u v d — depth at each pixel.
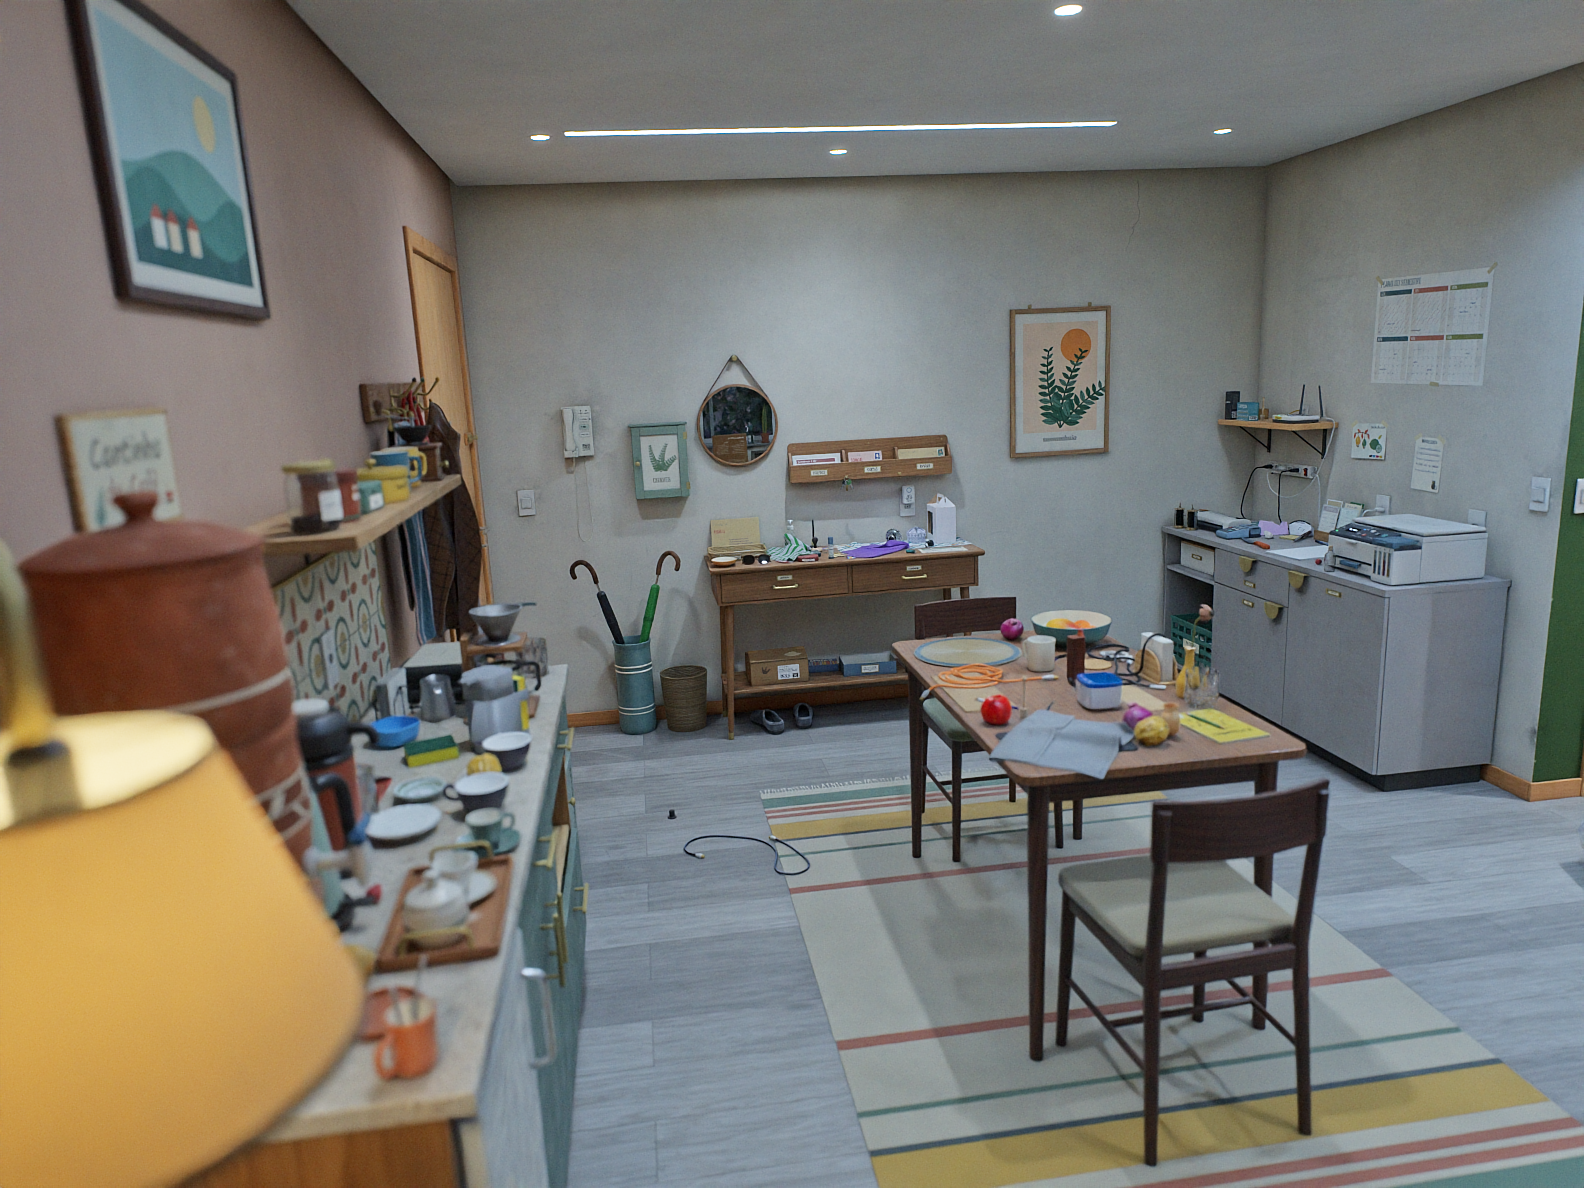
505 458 4.766
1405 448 4.246
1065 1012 2.524
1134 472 5.211
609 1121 2.373
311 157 2.484
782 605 5.089
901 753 4.514
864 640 5.184
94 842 0.534
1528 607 3.710
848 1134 2.297
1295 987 2.185
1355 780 4.013
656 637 5.031
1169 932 2.178
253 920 0.594
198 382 1.739
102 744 0.618
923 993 2.789
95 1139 0.510
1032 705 2.764
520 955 1.623
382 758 2.229
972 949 2.985
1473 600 3.765
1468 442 3.922
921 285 4.878
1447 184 3.928
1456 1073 2.390
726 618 4.680
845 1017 2.702
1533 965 2.789
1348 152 4.445
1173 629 5.289
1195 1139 2.229
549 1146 1.872
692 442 4.871
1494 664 3.831
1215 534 4.970
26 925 0.512
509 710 2.231
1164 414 5.173
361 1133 1.163
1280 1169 2.137
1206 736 2.475
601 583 4.942
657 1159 2.251
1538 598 3.666
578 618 4.959
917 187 4.787
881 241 4.812
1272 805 2.026
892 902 3.266
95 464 1.363
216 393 1.810
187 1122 0.534
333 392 2.518
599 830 3.894
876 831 3.766
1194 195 4.977
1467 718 3.861
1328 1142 2.202
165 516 1.552
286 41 2.358
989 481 5.113
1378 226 4.302
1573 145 3.400
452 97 3.088
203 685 1.104
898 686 5.245
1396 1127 2.235
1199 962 2.131
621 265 4.671
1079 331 5.015
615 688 5.052
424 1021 1.187
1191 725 2.545
